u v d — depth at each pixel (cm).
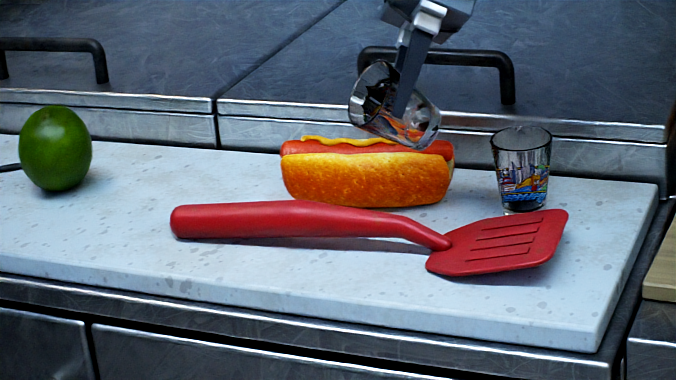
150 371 101.5
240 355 96.7
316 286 93.5
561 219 93.3
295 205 98.2
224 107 119.6
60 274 103.2
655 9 129.7
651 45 119.5
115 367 103.2
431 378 89.9
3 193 117.1
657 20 126.3
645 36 122.1
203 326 97.3
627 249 93.0
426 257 95.6
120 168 119.2
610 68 114.9
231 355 97.1
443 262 92.9
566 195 102.5
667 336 81.3
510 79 108.7
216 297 96.7
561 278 90.2
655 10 129.4
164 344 99.8
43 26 151.8
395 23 99.2
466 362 87.9
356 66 123.4
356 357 93.4
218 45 135.2
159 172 117.2
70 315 104.3
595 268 90.9
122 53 137.0
